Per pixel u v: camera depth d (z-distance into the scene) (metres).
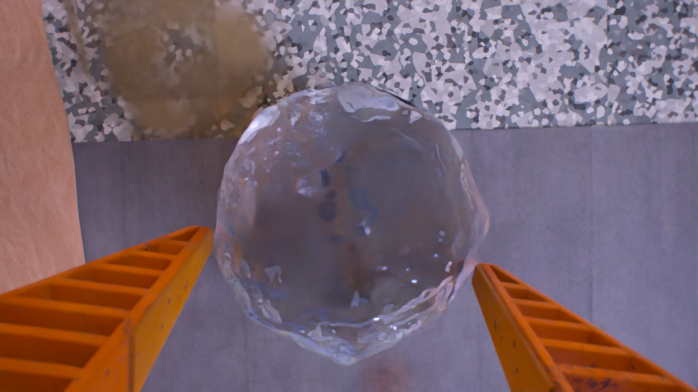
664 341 0.257
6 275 0.179
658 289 0.256
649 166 0.253
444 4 0.250
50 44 0.248
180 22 0.248
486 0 0.250
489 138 0.252
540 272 0.255
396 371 0.256
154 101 0.250
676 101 0.254
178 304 0.118
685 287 0.256
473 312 0.256
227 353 0.255
